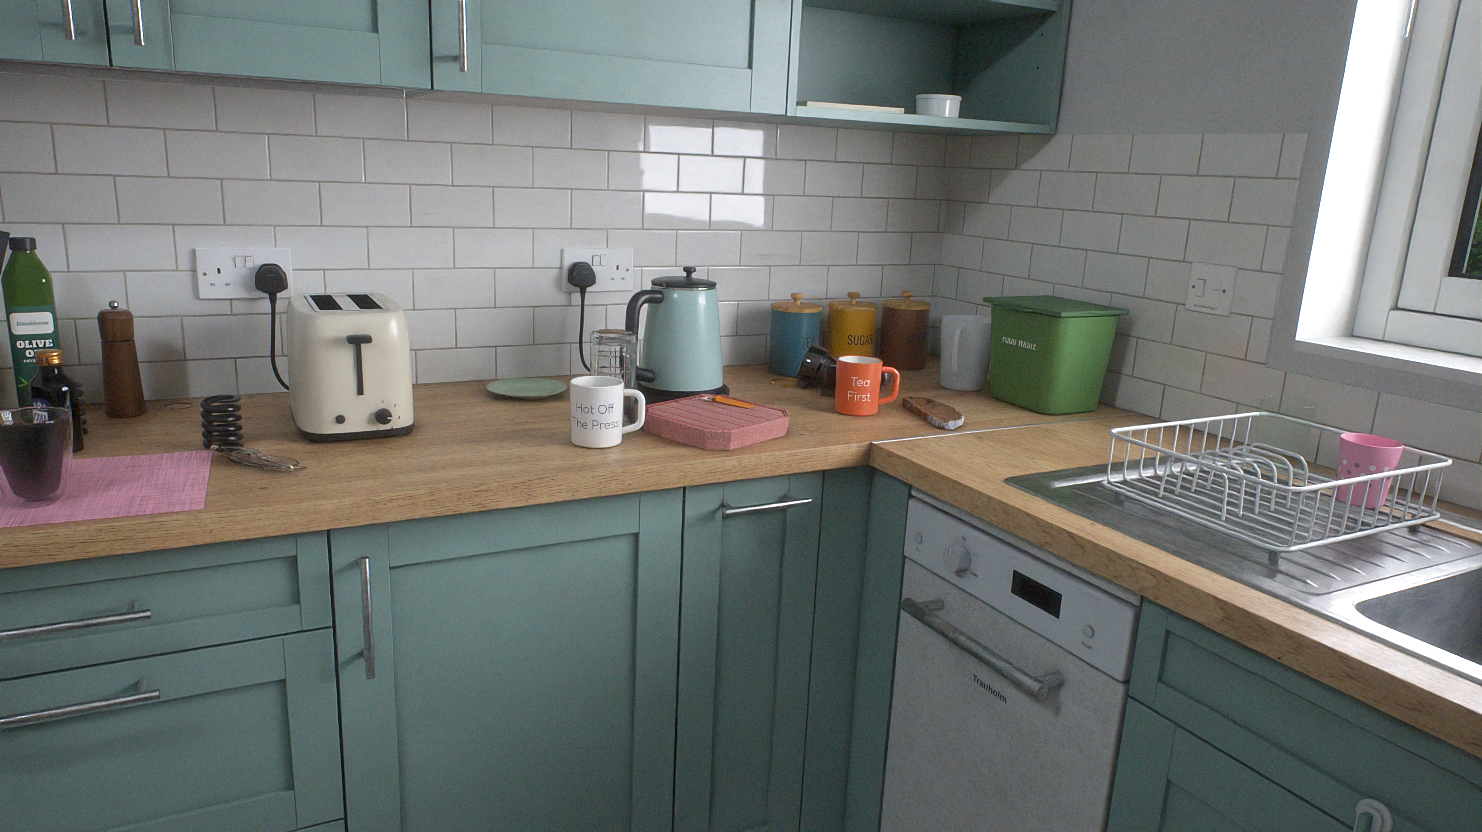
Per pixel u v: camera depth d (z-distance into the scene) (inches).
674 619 60.68
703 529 60.10
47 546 43.20
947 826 60.79
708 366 69.36
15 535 42.55
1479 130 59.59
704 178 79.86
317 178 66.83
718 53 64.76
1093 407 73.48
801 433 64.27
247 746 50.78
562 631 57.64
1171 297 70.95
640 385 70.56
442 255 71.82
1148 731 46.77
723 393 70.47
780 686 65.85
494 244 73.36
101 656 46.33
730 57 65.21
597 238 76.91
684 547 59.78
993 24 83.27
